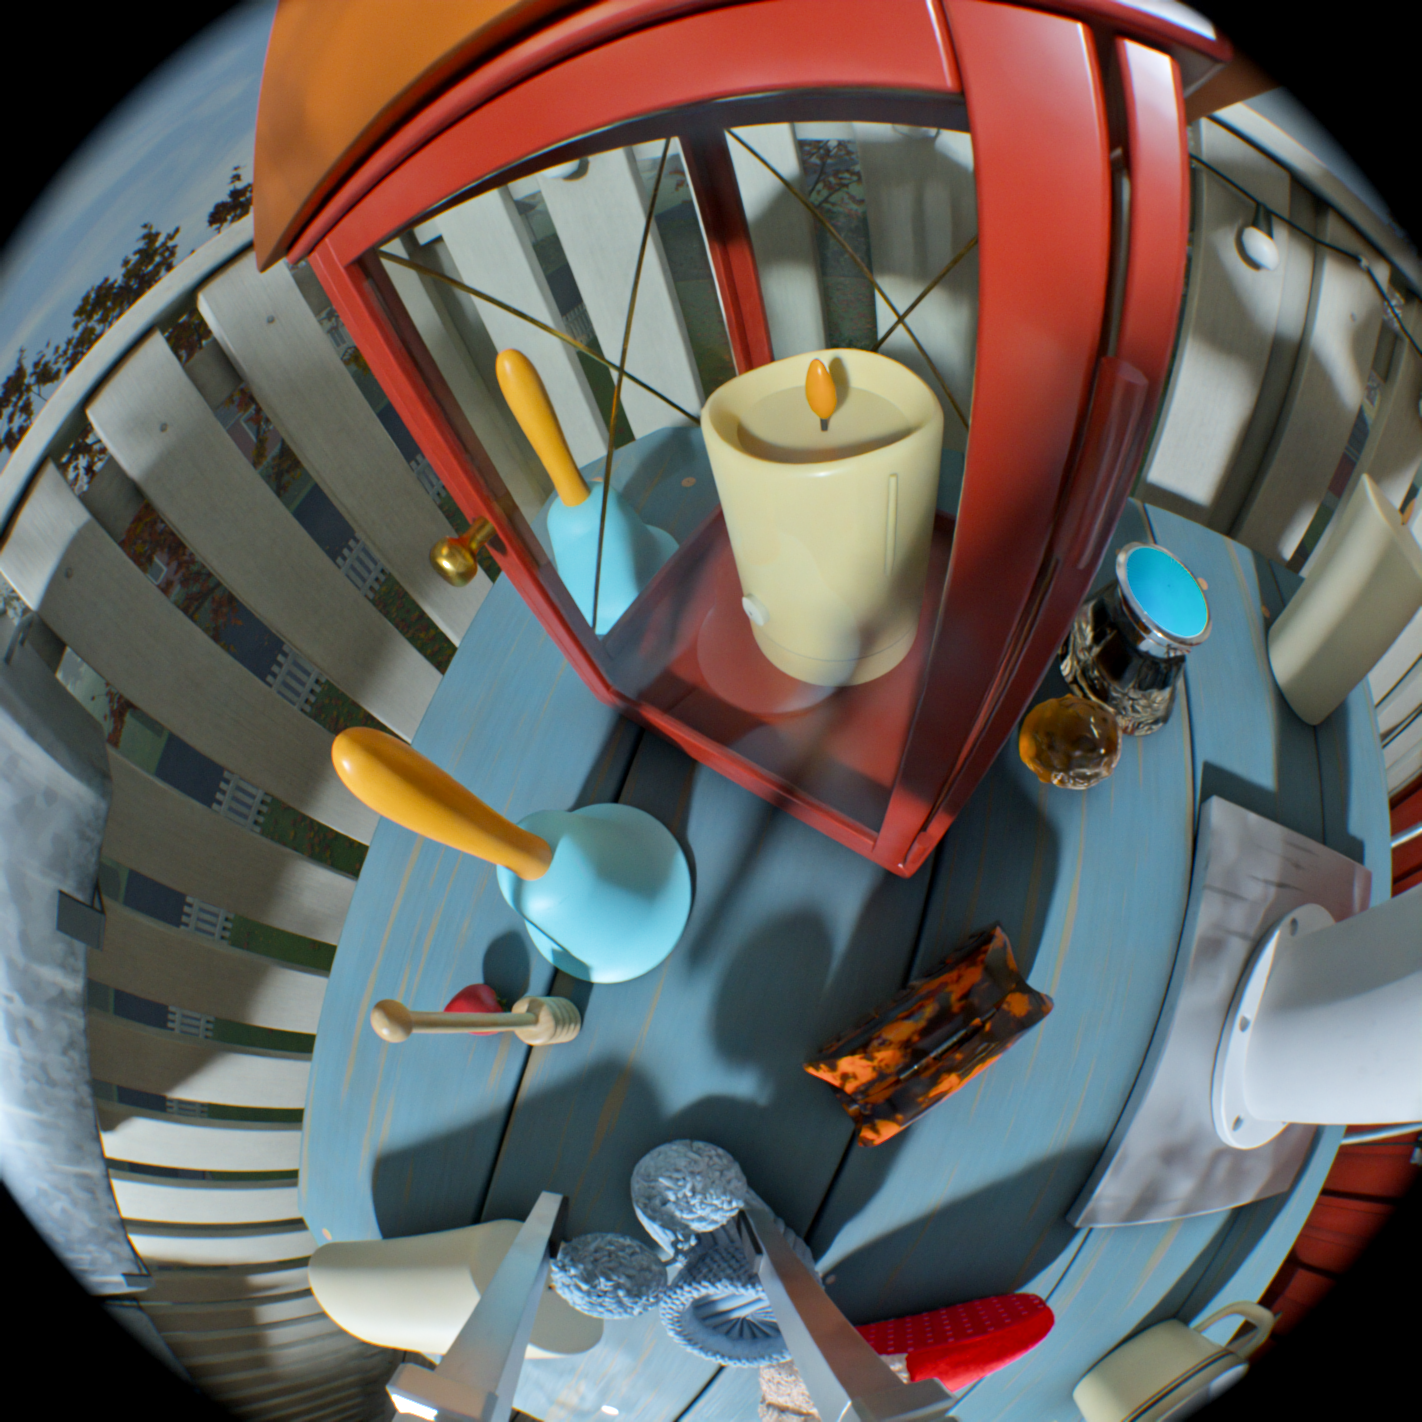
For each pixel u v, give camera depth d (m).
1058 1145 0.126
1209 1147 0.080
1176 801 0.179
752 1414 0.063
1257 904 0.129
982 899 0.188
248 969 0.370
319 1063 0.198
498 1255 0.106
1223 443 0.258
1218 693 0.192
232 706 0.356
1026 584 0.053
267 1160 0.308
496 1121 0.178
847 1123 0.158
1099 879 0.177
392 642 0.550
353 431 0.410
